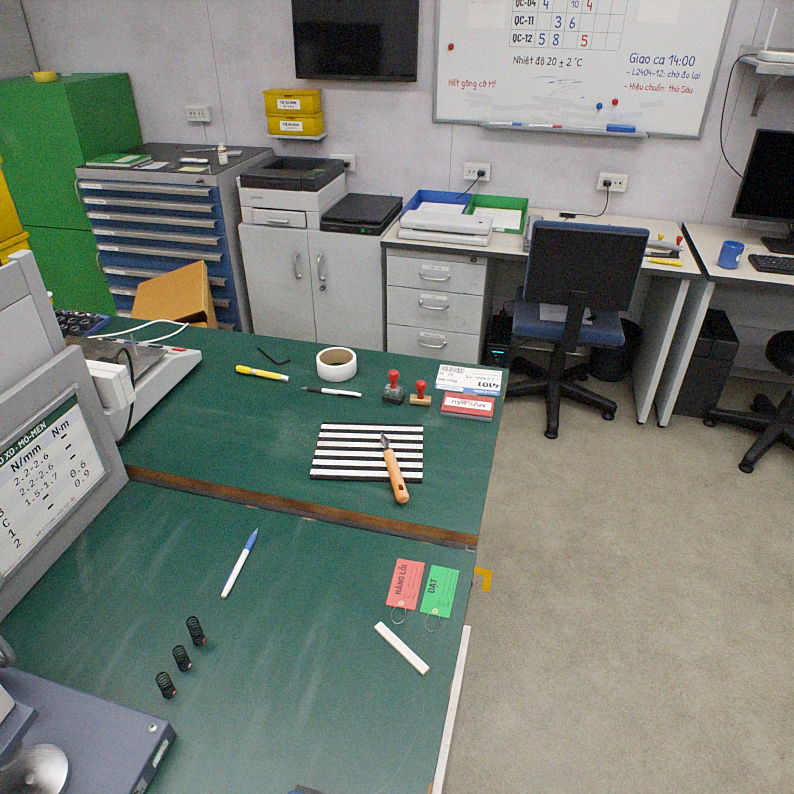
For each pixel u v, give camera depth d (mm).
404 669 774
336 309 2613
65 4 2617
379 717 720
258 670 770
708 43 2092
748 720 1445
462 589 881
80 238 2816
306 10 2344
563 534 1979
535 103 2367
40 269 3001
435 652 794
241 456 1106
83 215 2732
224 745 689
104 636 808
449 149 2573
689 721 1447
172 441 1142
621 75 2228
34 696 693
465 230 2191
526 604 1747
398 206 2595
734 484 2182
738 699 1492
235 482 1047
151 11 2545
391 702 736
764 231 2397
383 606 856
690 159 2343
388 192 2758
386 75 2402
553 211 2576
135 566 912
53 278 3013
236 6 2448
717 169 2337
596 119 2341
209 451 1118
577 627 1680
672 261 2049
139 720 673
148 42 2629
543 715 1467
